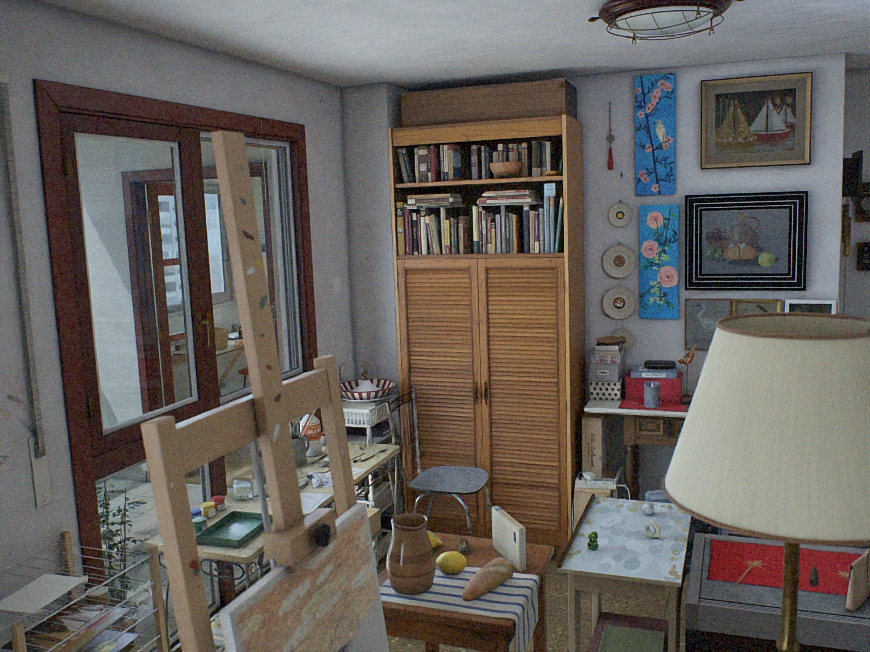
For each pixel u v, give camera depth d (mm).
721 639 2337
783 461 1132
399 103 4210
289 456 1360
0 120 2213
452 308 3996
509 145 3932
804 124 3690
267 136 3480
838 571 2482
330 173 4044
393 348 4241
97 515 2572
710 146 3853
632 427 3860
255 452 1360
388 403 3776
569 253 3780
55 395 2415
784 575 1318
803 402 1133
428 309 4051
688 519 2727
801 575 2467
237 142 1298
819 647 2240
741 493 1161
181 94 2945
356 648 1476
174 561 1119
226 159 1266
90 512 2537
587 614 3453
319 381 1522
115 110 2613
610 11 2547
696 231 3917
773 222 3800
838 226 3716
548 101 3782
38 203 2343
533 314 3861
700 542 2746
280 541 1282
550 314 3832
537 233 3800
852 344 1137
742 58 3677
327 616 1392
